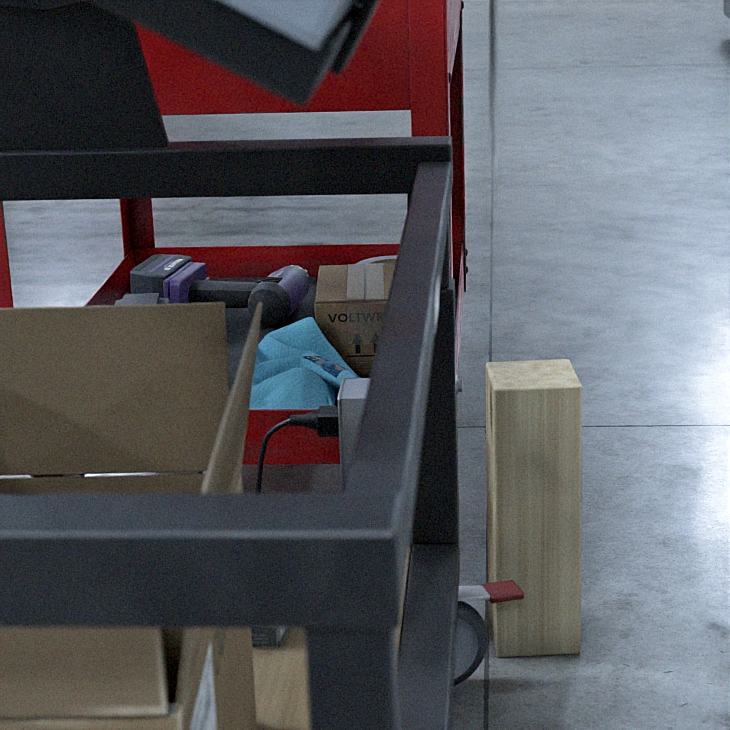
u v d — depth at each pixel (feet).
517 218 12.133
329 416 5.796
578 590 5.734
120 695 2.955
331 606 2.302
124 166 5.027
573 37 21.861
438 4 5.704
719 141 14.688
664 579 6.356
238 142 5.079
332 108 5.851
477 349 9.181
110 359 4.030
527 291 10.265
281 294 7.733
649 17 23.715
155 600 2.320
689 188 12.903
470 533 6.826
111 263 11.278
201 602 2.315
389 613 2.299
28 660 2.931
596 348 9.126
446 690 4.443
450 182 4.844
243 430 3.899
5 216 12.778
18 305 10.354
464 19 24.224
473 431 7.959
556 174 13.570
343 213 12.478
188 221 12.400
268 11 2.065
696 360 8.869
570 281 10.451
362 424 2.814
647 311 9.768
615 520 6.901
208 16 2.235
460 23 8.070
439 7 5.706
